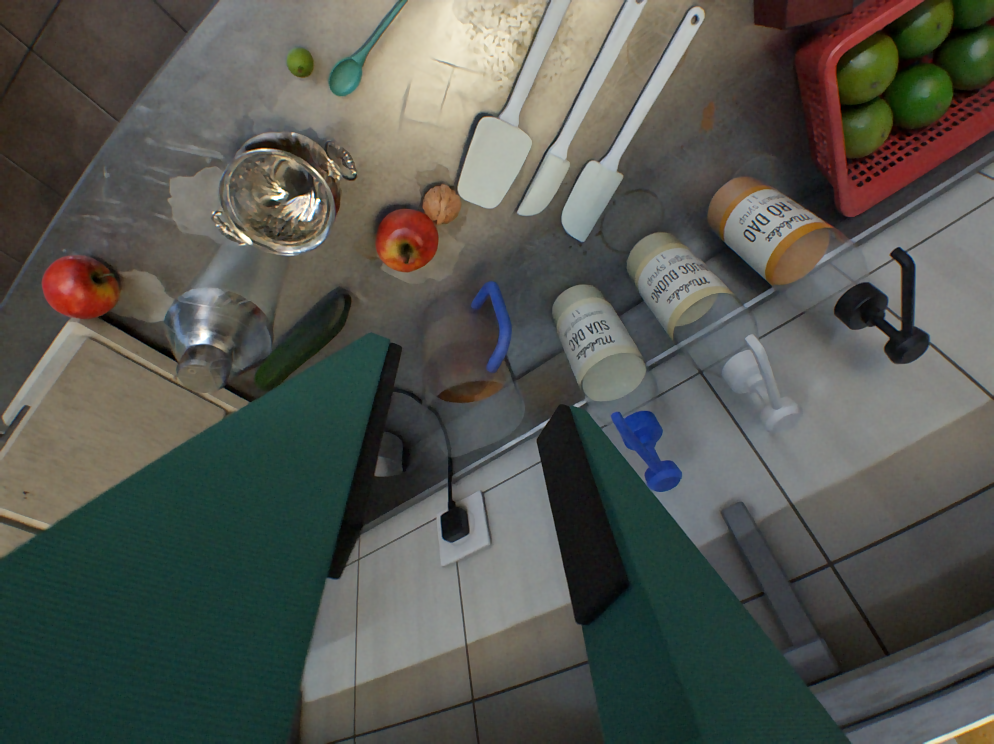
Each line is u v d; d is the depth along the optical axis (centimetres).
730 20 40.8
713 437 48.8
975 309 39.2
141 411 47.2
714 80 44.6
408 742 49.7
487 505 62.3
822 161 49.4
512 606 51.9
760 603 38.0
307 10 35.0
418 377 66.5
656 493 49.2
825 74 37.4
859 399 41.8
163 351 55.1
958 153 46.1
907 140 47.8
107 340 47.8
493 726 45.4
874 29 35.0
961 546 31.5
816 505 39.5
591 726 40.3
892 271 46.1
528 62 40.1
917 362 40.2
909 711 16.1
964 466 34.0
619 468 6.1
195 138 39.8
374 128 42.5
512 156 45.3
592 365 49.8
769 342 50.7
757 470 44.2
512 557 55.5
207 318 34.9
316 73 38.3
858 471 38.8
